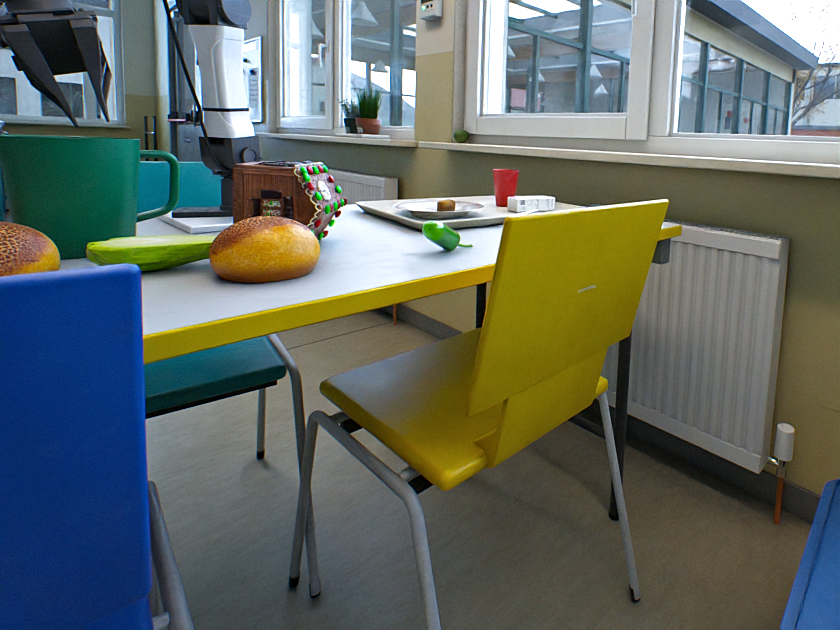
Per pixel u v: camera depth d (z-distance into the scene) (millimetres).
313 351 1987
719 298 1217
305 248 562
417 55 2199
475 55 1995
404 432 731
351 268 617
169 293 487
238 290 508
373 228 895
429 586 633
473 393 598
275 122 3498
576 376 794
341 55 2845
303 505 888
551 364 717
